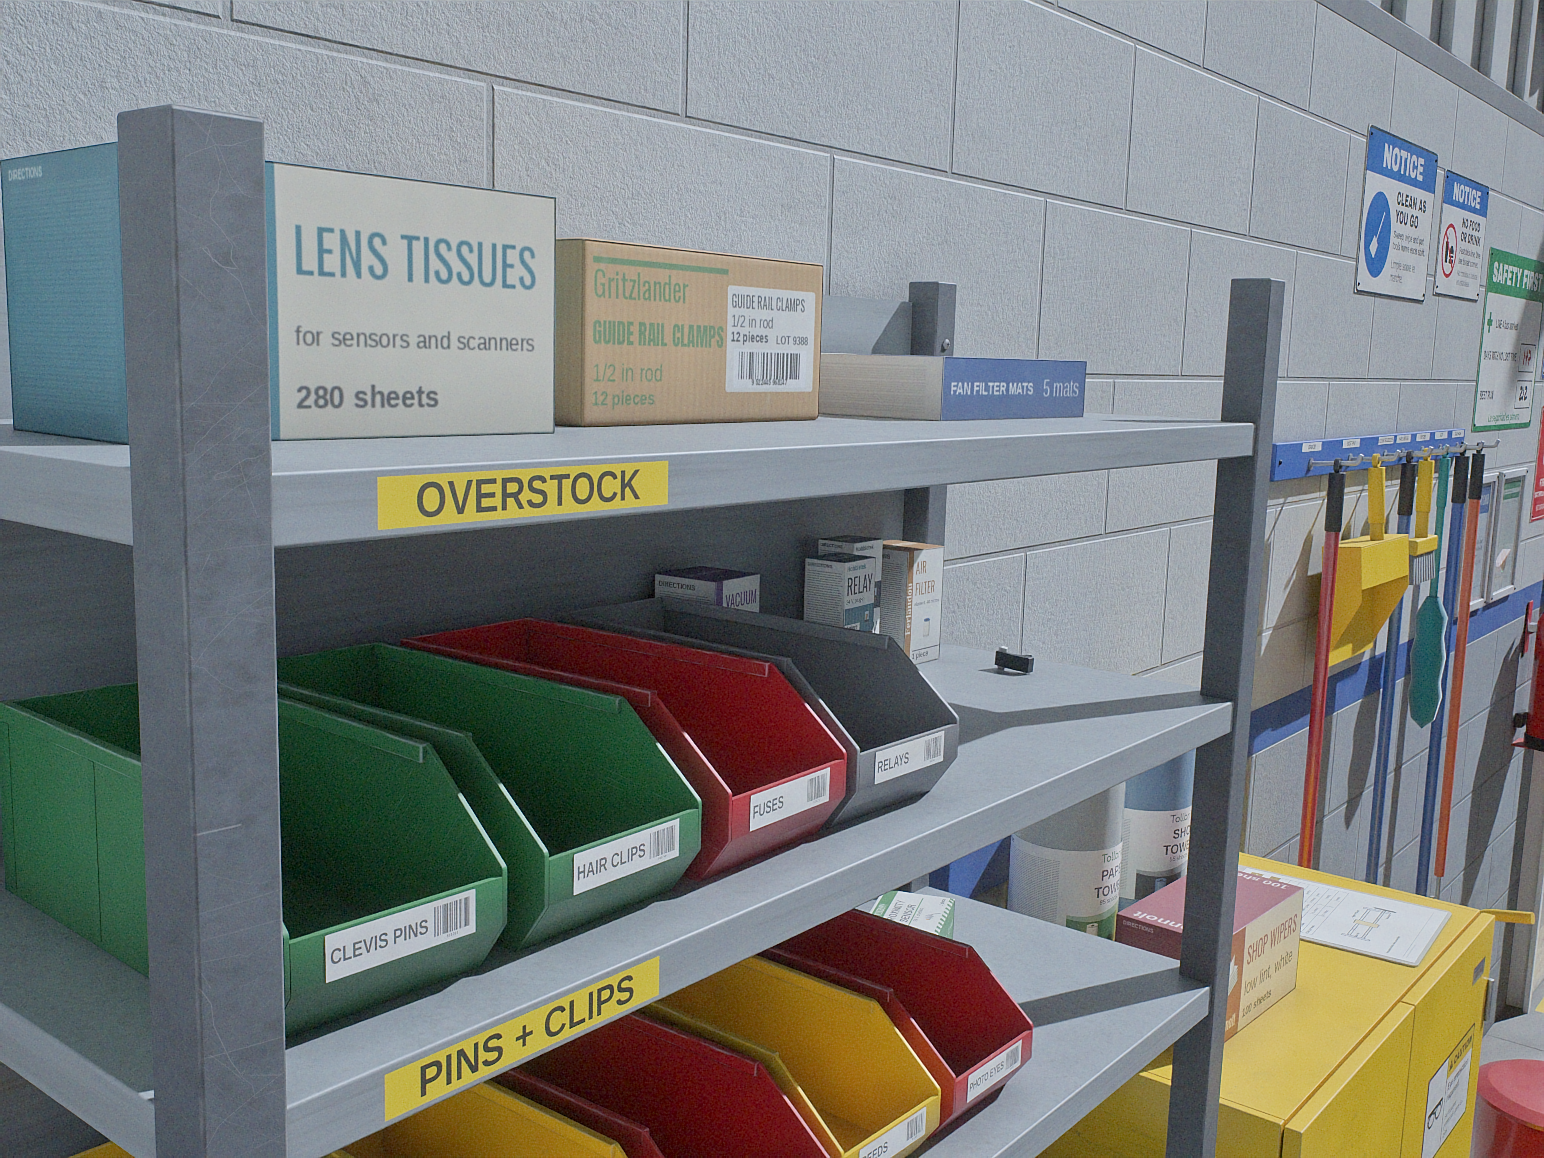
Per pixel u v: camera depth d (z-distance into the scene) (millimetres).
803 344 1016
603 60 1116
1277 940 1667
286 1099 547
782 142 1291
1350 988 1735
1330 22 2283
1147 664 2030
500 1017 632
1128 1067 1178
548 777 832
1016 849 1649
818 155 1332
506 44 1042
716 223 1236
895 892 1393
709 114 1214
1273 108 2146
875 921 1174
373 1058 590
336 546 951
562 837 830
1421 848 3089
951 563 1595
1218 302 2074
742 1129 943
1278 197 2202
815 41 1310
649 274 886
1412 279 2761
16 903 740
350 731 722
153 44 845
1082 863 1605
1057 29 1637
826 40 1322
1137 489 1939
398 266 704
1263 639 2374
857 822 906
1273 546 2359
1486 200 3099
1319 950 1846
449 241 725
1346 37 2345
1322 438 2481
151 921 528
